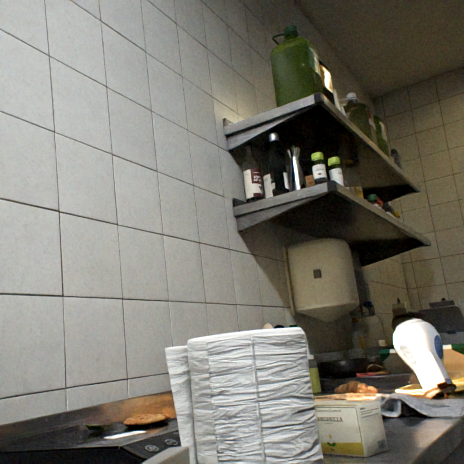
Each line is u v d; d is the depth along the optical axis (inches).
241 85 92.83
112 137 60.04
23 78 50.93
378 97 180.51
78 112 56.21
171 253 65.06
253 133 81.46
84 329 50.77
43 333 46.78
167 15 76.01
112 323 54.05
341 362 87.03
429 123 171.15
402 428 44.26
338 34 142.76
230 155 83.96
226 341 30.09
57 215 50.78
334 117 81.60
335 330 107.66
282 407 29.38
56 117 53.37
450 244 163.48
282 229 95.54
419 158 171.21
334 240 90.58
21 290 45.74
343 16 135.59
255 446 28.68
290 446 29.08
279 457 28.75
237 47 94.53
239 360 29.63
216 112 82.82
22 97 50.30
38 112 51.53
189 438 31.20
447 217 164.86
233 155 84.85
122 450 32.38
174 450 18.87
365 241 118.85
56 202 51.01
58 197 51.40
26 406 44.10
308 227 99.11
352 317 118.20
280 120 79.37
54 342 47.57
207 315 69.09
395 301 152.68
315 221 95.01
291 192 76.20
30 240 47.56
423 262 166.60
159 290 61.57
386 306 143.59
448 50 158.16
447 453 40.10
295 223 94.86
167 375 59.82
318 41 138.79
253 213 79.69
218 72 86.17
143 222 61.60
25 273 46.42
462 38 153.06
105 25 63.33
